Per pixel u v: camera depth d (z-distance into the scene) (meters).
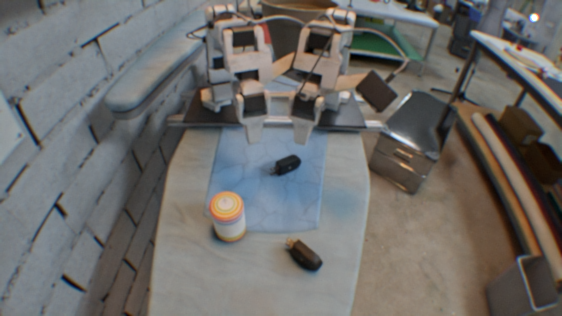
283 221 0.442
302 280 0.367
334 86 0.334
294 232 0.427
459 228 1.440
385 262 1.303
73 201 0.460
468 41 3.769
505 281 0.971
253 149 0.567
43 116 0.367
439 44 4.112
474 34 1.706
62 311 0.397
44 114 0.369
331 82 0.333
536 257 0.920
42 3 0.310
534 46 3.177
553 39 2.692
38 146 0.361
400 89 2.680
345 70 0.535
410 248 1.358
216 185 0.493
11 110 0.294
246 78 0.342
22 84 0.309
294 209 0.460
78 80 0.445
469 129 1.886
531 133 1.646
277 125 0.617
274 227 0.433
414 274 1.242
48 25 0.336
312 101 0.335
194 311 0.326
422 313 1.084
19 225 0.317
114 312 0.588
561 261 0.892
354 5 2.621
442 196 1.630
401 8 2.790
